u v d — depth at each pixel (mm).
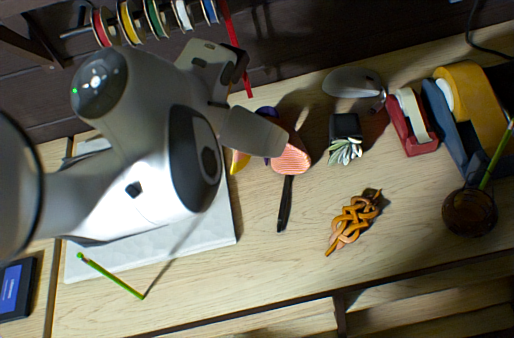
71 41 722
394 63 844
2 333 684
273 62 843
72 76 782
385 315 1001
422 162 711
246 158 730
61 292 704
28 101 812
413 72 822
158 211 400
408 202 676
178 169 385
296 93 849
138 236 719
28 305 694
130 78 366
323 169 740
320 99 829
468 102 641
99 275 704
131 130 376
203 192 403
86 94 377
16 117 840
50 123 870
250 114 539
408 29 827
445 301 993
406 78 817
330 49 835
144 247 705
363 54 860
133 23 622
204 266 682
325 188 718
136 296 652
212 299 649
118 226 420
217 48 504
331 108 811
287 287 637
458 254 617
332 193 710
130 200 398
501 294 978
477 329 1293
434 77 723
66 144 893
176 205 393
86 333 657
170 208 396
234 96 877
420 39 853
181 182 386
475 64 663
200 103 469
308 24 777
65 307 688
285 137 575
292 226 691
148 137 380
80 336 656
